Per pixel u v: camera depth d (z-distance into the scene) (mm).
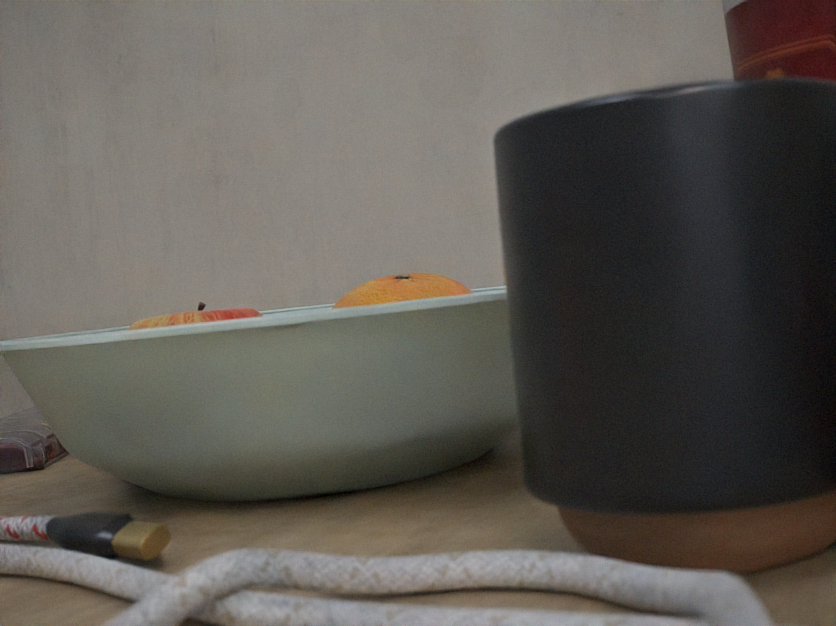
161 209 718
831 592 196
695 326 201
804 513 209
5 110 778
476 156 616
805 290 202
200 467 330
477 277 621
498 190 238
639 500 207
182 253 712
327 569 223
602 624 174
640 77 572
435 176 628
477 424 343
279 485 342
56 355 326
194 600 206
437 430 334
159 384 315
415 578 227
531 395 228
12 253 783
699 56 557
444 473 377
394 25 634
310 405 315
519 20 600
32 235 772
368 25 641
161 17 709
